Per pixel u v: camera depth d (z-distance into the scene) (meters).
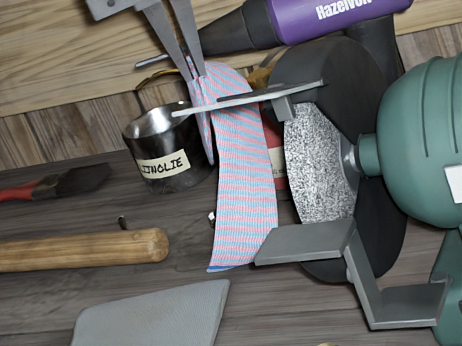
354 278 0.706
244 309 0.916
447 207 0.708
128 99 1.404
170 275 1.022
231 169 0.950
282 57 0.755
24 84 1.376
